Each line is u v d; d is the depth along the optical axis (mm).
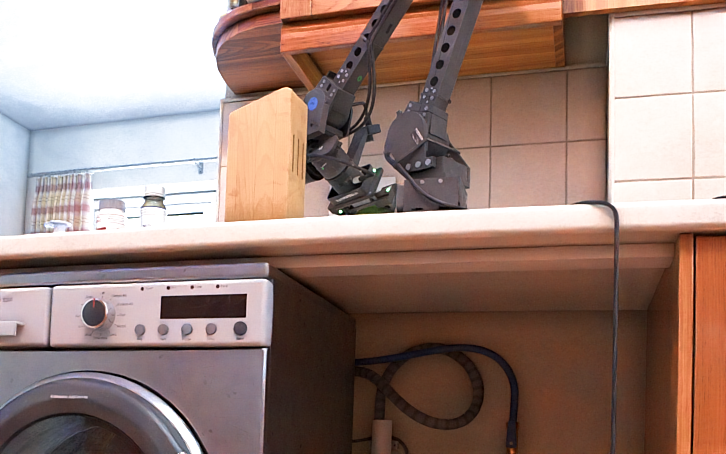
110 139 5029
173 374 1331
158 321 1335
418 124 1352
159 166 4911
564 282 1462
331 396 1622
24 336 1417
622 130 1515
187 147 4857
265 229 1290
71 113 4917
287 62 1822
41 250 1421
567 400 1728
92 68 4310
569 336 1732
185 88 4522
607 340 1708
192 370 1321
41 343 1406
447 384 1810
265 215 1340
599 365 1710
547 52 1692
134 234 1364
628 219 1120
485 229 1182
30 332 1413
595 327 1716
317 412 1539
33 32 3936
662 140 1492
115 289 1364
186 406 1321
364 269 1337
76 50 4112
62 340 1392
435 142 1350
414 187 1324
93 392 1320
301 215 1382
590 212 1136
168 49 4075
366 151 1885
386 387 1745
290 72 1871
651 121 1499
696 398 1100
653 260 1191
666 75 1494
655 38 1503
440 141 1380
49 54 4162
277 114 1341
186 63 4222
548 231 1156
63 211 4958
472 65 1768
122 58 4187
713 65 1468
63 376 1371
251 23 1679
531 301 1650
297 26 1621
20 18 3804
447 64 1349
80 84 4510
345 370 1712
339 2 1576
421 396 1827
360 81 1518
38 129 5186
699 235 1123
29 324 1415
